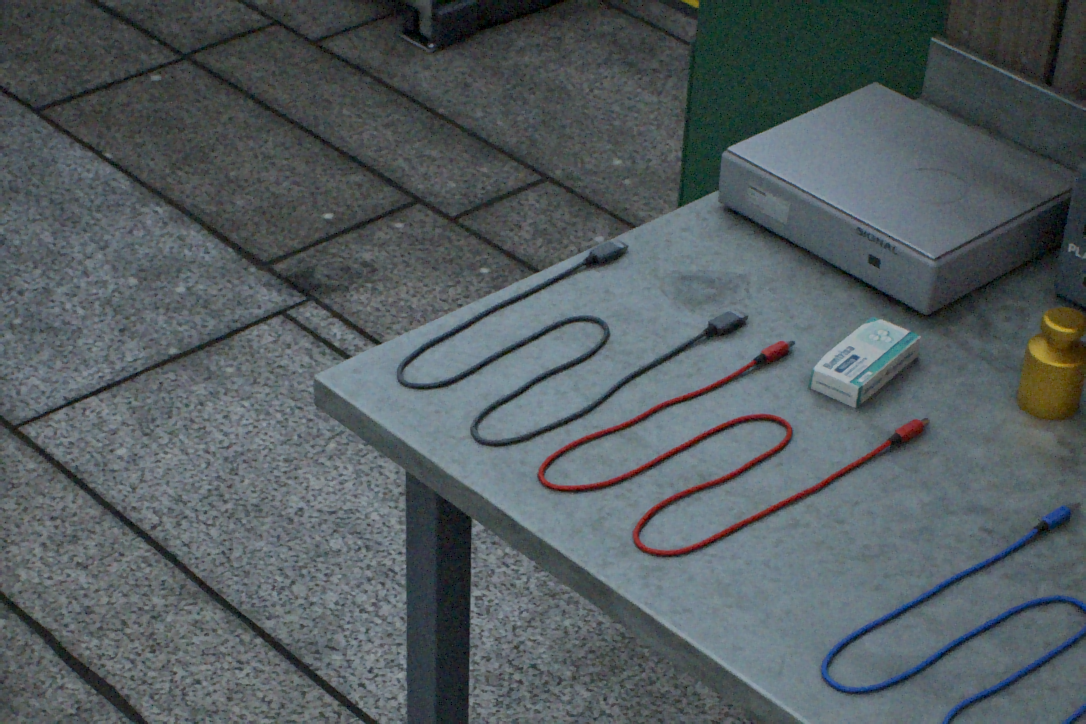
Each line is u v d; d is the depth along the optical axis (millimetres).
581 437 1742
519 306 1879
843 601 1600
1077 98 2056
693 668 1574
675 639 1575
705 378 1807
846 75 2340
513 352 1828
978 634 1577
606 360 1822
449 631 1954
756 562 1631
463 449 1726
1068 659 1559
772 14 2383
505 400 1773
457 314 1868
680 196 2616
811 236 1935
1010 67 2105
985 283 1912
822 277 1926
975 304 1900
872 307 1893
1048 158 2095
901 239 1865
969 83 2128
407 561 1927
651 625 1590
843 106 2037
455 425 1749
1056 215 1935
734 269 1932
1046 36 2060
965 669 1549
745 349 1840
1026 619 1591
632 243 1960
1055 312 1749
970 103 2137
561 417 1761
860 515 1676
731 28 2436
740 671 1541
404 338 1839
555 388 1791
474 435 1735
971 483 1710
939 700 1524
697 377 1807
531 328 1855
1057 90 2066
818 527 1664
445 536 1884
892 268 1879
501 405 1771
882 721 1507
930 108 2161
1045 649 1567
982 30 2112
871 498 1692
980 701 1524
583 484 1696
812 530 1661
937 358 1837
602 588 1616
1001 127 2122
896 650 1562
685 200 2607
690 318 1873
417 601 1942
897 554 1642
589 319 1864
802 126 2007
